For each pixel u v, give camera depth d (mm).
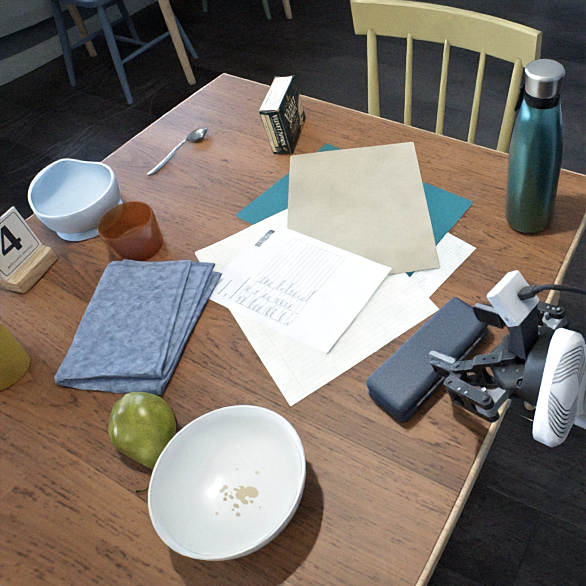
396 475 579
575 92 2444
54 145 2191
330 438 607
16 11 2421
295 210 857
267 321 713
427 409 631
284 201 873
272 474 567
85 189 867
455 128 2260
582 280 1700
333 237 817
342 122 1025
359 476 579
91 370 638
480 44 1124
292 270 772
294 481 553
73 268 776
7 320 711
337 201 872
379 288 750
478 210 860
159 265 761
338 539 534
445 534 540
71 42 2757
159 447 564
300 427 616
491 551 1176
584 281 1697
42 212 808
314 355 679
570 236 820
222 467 570
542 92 664
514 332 503
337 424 619
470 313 679
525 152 718
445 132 2240
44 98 2443
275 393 645
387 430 614
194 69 2589
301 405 635
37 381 648
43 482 567
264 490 558
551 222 841
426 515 551
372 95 1242
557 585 1125
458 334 657
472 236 821
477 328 665
